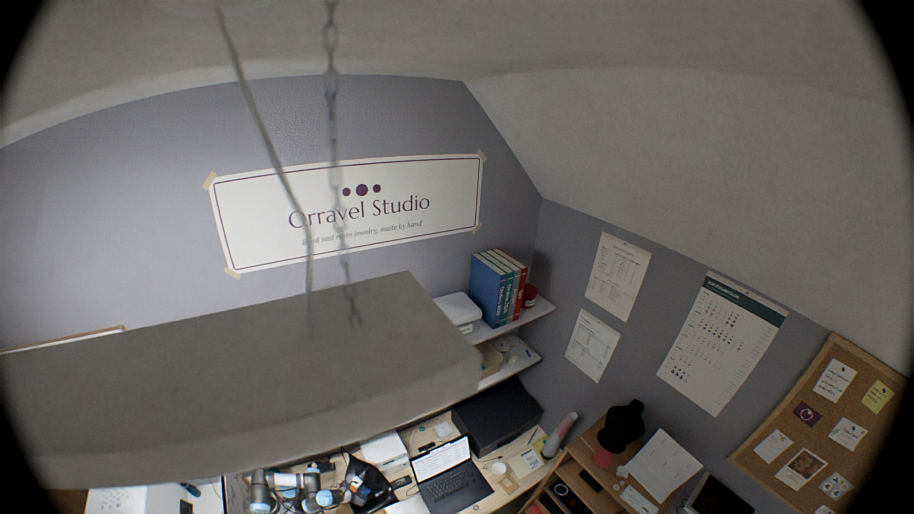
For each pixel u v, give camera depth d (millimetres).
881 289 178
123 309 555
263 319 320
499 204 1157
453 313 1030
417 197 962
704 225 575
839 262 262
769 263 449
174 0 110
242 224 704
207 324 294
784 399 439
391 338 312
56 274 388
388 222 944
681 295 768
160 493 618
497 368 1261
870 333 223
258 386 228
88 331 486
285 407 214
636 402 849
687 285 746
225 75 467
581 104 596
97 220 449
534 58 481
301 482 823
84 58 136
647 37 257
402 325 334
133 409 160
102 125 386
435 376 269
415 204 968
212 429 174
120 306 547
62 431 96
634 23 229
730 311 618
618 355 1019
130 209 505
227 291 741
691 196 545
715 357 661
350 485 925
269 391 226
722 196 461
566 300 1242
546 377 1438
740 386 581
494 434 1288
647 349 899
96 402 144
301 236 811
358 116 762
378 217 919
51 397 115
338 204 257
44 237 342
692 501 559
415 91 812
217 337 277
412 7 264
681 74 341
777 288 467
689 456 631
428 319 346
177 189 570
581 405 1227
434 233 1053
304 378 247
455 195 1034
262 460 201
